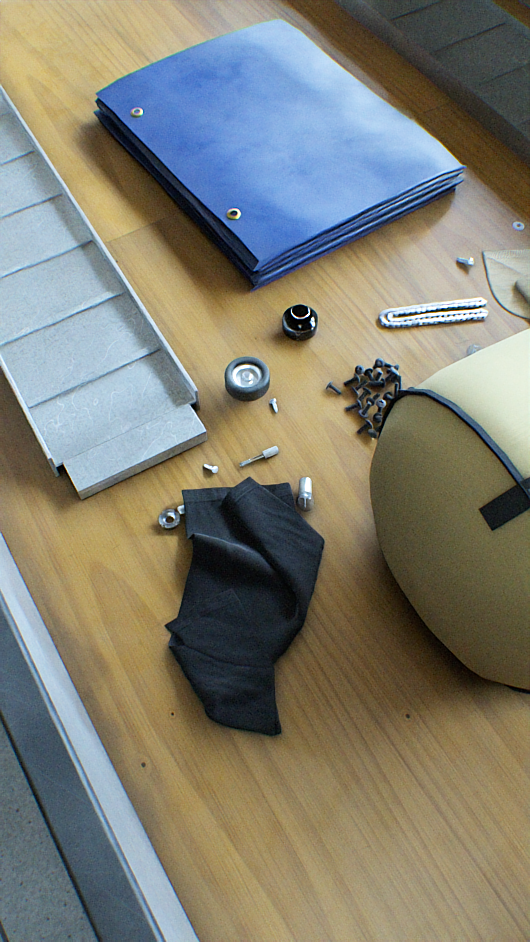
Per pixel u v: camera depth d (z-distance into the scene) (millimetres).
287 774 901
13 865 1351
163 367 1147
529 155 1365
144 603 1003
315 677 954
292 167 1292
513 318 1214
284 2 1632
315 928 825
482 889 840
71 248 1259
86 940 1296
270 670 944
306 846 864
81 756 644
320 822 876
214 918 831
